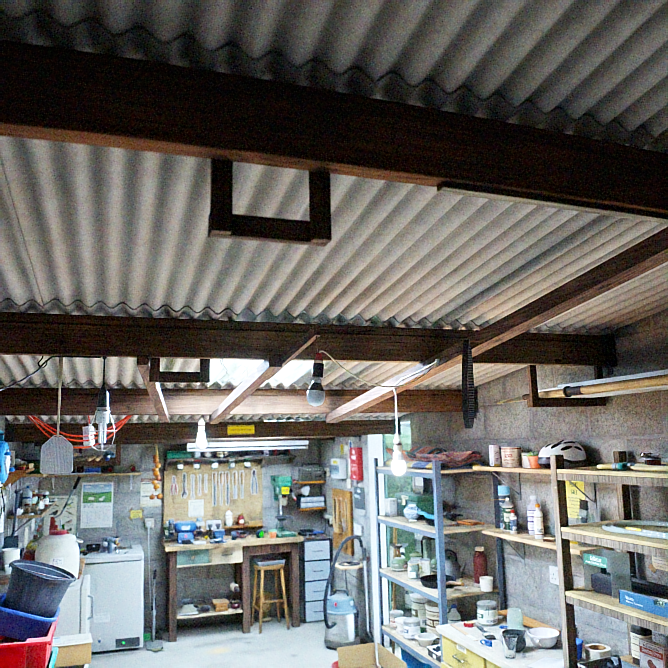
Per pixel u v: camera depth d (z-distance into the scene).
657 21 0.989
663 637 2.498
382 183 1.425
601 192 1.245
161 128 0.954
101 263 1.779
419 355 2.504
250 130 1.005
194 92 0.983
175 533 5.819
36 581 2.789
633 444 2.711
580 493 3.011
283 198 1.481
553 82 1.132
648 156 1.317
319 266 1.919
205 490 6.308
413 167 1.099
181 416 4.377
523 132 1.206
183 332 2.200
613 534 2.289
